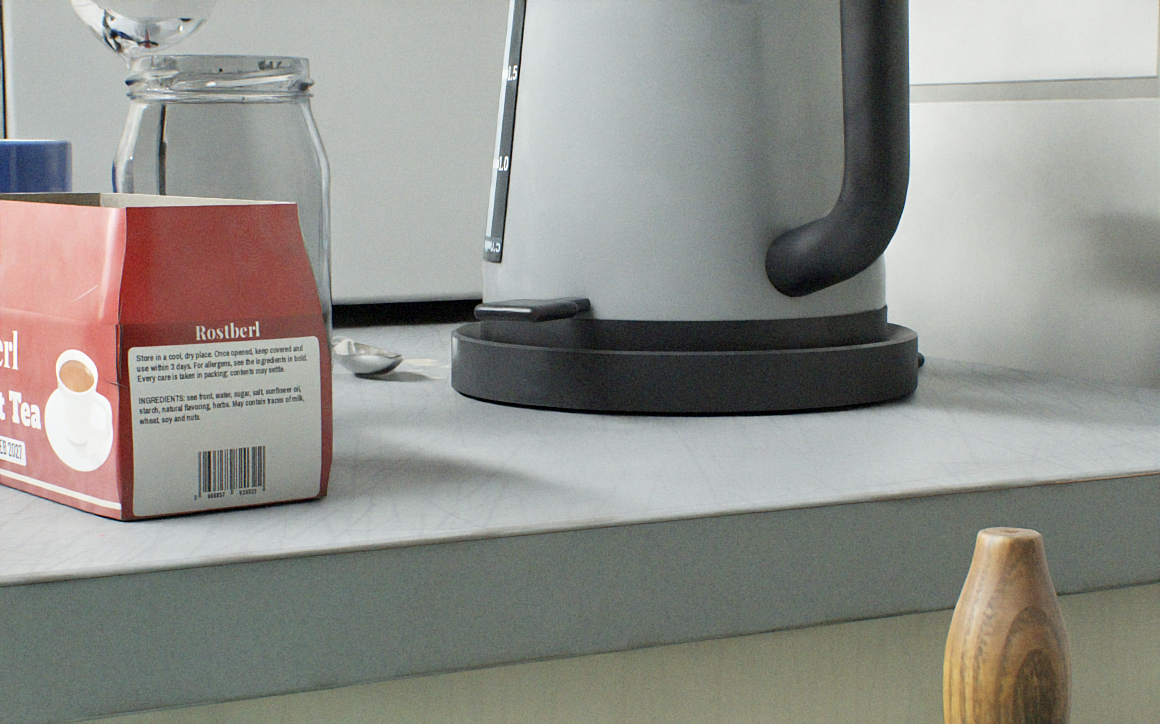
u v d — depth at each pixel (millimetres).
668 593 587
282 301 592
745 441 719
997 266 977
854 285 815
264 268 590
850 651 648
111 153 1059
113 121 1058
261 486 592
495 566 562
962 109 993
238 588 530
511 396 805
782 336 794
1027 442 716
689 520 588
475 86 1146
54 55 1042
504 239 828
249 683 534
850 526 613
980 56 980
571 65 801
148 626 520
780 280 786
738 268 788
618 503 600
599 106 794
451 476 647
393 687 580
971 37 985
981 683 443
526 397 800
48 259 602
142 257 570
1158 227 888
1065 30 931
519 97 823
